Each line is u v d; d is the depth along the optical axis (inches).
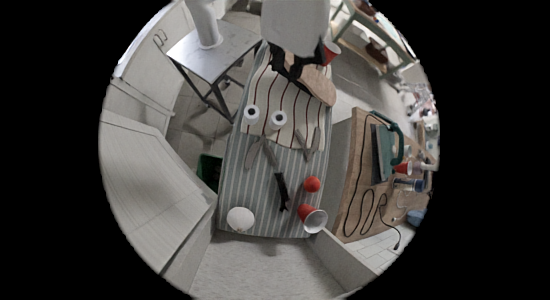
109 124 6.80
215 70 18.89
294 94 18.83
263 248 16.14
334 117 59.92
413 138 74.24
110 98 13.88
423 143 67.45
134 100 23.11
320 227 13.59
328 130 19.13
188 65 18.27
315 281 9.13
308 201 17.73
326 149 18.80
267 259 13.53
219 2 41.08
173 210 8.89
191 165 48.86
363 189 19.14
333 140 26.78
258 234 16.29
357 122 20.01
